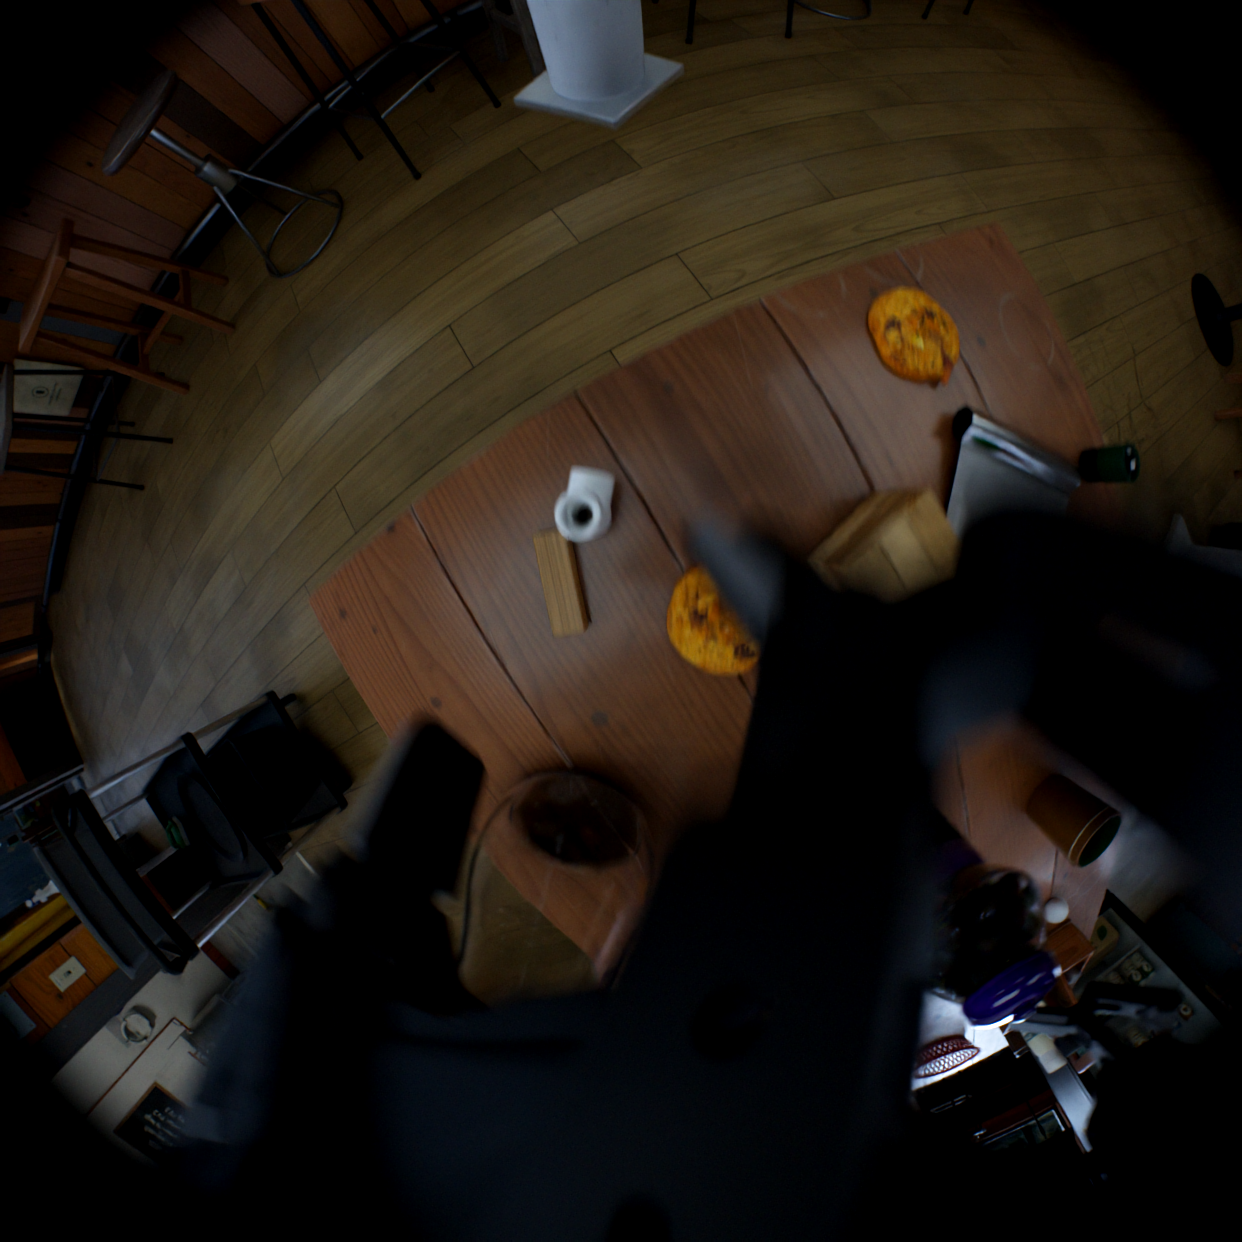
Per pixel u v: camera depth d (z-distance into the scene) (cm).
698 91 70.5
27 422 64.6
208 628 126.0
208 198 68.7
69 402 79.8
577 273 90.6
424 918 5.4
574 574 29.2
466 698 33.6
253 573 117.6
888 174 71.7
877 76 58.5
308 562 114.1
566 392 98.0
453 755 8.7
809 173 75.9
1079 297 69.4
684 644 29.8
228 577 119.5
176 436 110.3
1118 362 71.7
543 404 99.1
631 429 28.2
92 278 38.8
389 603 32.6
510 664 32.5
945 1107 132.6
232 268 93.2
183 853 90.5
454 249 90.5
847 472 27.4
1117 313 66.5
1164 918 114.3
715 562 5.5
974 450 24.3
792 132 72.0
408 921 5.1
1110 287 64.4
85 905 29.3
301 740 112.7
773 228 82.4
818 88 64.7
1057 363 22.3
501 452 29.3
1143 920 124.1
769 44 60.2
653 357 27.0
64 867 29.2
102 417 106.1
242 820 77.7
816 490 27.9
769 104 69.5
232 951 220.4
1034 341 22.3
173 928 43.1
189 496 114.9
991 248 20.8
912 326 22.8
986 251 21.0
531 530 30.3
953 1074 147.0
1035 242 67.8
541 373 97.4
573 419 28.4
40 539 109.3
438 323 96.0
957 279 22.3
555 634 30.1
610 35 13.5
